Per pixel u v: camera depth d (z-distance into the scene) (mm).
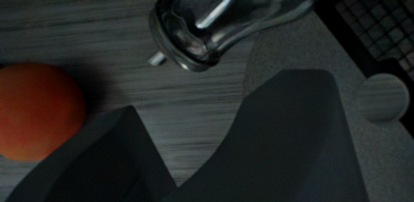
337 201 111
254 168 101
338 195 112
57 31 395
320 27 343
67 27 393
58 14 394
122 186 155
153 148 185
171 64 380
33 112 325
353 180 129
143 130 181
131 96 388
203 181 103
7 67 340
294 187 93
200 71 340
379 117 354
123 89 389
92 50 391
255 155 105
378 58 338
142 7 380
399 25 335
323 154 105
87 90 395
